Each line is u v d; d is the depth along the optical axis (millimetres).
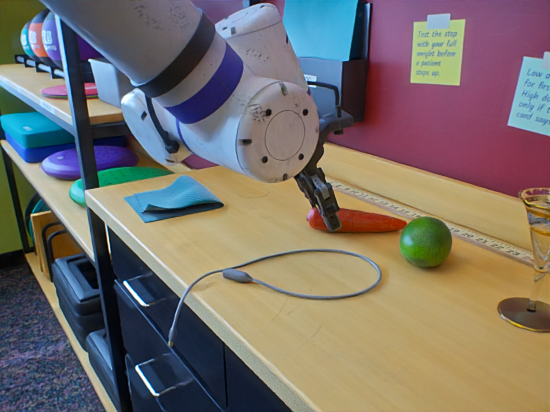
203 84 437
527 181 752
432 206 875
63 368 1866
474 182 827
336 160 1058
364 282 661
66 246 2272
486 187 811
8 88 1729
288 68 636
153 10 390
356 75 953
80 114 1030
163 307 853
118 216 881
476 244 763
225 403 714
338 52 977
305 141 494
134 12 383
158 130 538
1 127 2259
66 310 1857
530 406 452
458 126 828
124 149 1889
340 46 971
